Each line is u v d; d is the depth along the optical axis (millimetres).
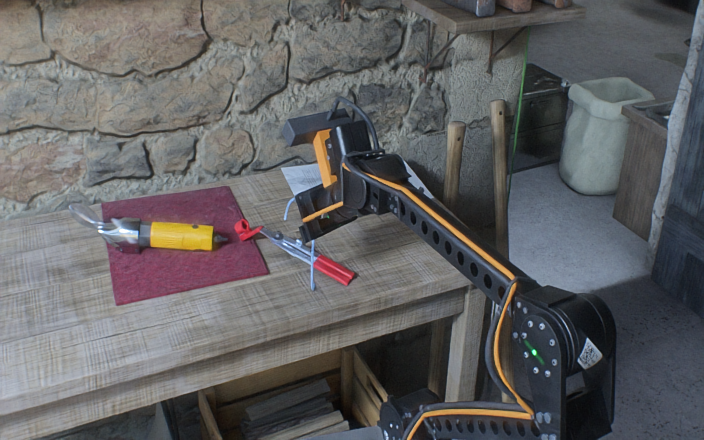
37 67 1461
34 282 1332
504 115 1964
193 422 1928
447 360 2258
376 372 2022
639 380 2499
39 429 1172
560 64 5161
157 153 1627
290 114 1735
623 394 2439
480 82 1926
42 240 1447
